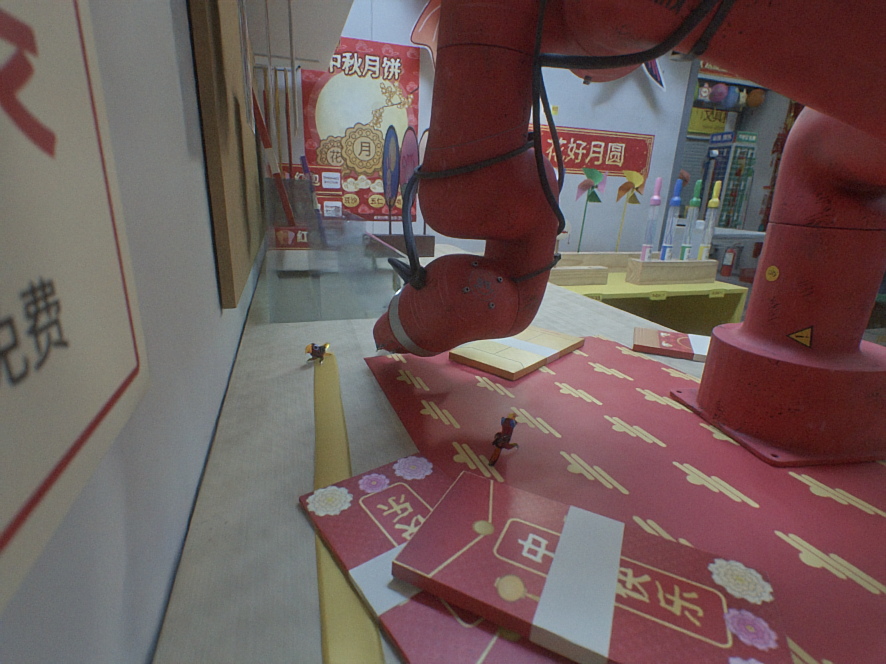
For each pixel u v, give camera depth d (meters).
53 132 0.132
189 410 0.294
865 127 0.236
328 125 1.394
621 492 0.305
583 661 0.185
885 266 0.336
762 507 0.296
